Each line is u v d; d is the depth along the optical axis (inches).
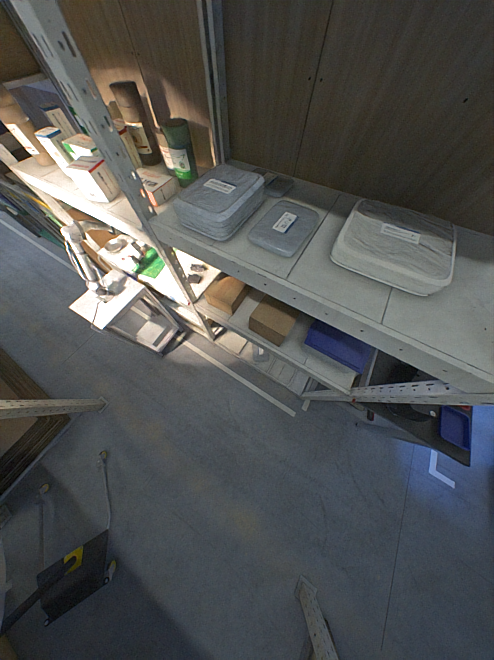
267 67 21.97
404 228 18.70
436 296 17.64
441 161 20.46
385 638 44.16
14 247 108.76
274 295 20.93
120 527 53.54
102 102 14.91
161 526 53.52
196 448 62.11
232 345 71.58
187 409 67.63
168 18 23.24
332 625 45.12
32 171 35.15
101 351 78.36
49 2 11.00
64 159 31.08
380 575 48.71
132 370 74.47
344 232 18.76
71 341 80.65
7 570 49.97
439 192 22.41
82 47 31.79
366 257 17.18
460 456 33.72
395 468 58.97
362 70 18.62
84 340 80.79
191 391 70.49
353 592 47.45
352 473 58.53
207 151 34.40
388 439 62.58
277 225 21.08
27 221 106.08
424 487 56.75
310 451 61.32
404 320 16.50
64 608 44.29
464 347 15.28
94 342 80.30
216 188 20.79
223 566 49.80
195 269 52.89
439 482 57.25
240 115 27.19
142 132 31.15
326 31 18.17
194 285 51.21
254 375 72.94
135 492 57.08
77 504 55.97
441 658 42.79
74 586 44.69
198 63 25.11
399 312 16.88
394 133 20.70
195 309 46.67
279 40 19.94
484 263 19.48
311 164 27.21
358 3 16.09
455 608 46.07
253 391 70.20
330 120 22.60
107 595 47.74
